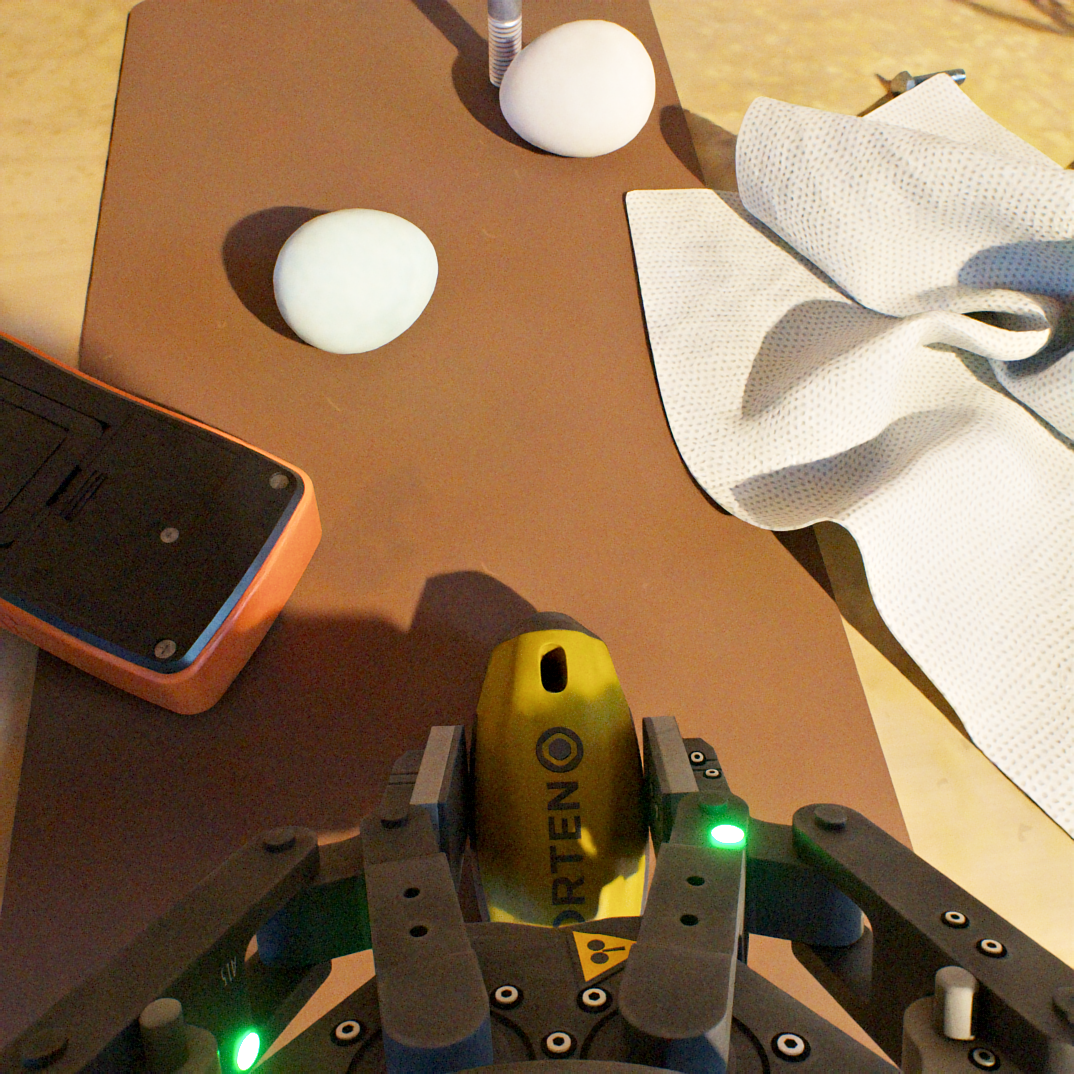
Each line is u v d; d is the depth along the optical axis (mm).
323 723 229
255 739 227
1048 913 215
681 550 256
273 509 226
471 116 343
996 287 291
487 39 366
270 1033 144
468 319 295
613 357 288
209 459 231
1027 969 117
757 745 229
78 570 214
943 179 268
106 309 293
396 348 288
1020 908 215
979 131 346
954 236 287
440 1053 100
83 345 286
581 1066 73
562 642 206
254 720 229
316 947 155
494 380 283
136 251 306
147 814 218
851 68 368
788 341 294
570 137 310
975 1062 113
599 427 275
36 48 361
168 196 318
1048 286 286
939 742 234
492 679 208
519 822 184
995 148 341
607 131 307
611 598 248
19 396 233
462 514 259
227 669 224
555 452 270
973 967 118
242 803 219
